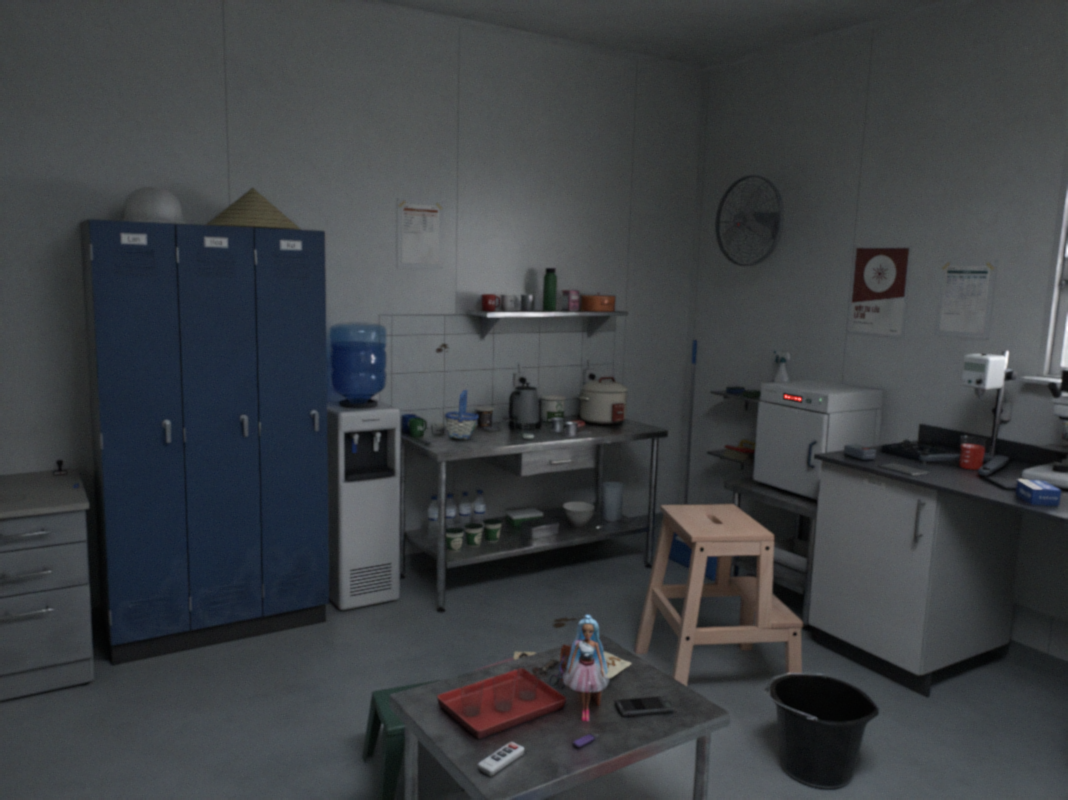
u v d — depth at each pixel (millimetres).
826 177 4408
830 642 3777
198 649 3618
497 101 4446
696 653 3709
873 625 3496
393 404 4382
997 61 3628
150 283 3288
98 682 3321
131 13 3512
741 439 5036
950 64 3805
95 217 3550
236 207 3554
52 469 3603
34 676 3183
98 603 3776
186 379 3409
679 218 5212
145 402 3341
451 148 4347
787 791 2747
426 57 4206
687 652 3193
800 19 4108
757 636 3232
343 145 4052
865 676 3547
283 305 3569
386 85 4120
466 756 2111
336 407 3999
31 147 3398
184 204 3722
